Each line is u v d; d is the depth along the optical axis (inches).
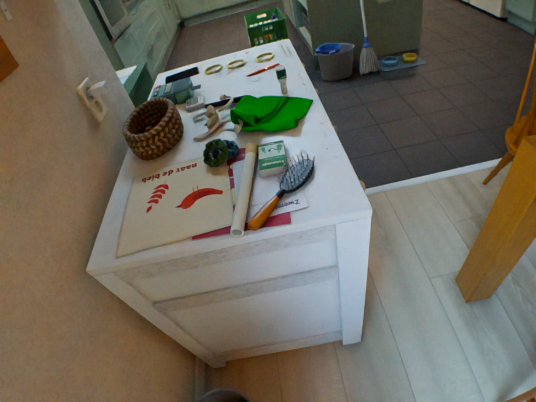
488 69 90.59
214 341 40.01
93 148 32.59
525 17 101.12
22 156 22.29
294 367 45.57
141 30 120.78
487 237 37.31
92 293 27.38
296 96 36.44
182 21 215.87
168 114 33.08
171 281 27.82
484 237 38.04
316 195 24.77
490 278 40.18
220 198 26.63
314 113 33.08
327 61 98.54
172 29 170.32
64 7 30.54
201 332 37.30
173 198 28.23
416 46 107.75
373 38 104.53
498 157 64.95
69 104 29.56
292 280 29.37
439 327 44.70
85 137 31.45
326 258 27.88
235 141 32.60
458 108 79.74
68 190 27.21
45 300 21.67
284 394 43.22
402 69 100.01
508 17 113.41
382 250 55.98
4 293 18.20
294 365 45.77
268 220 23.87
